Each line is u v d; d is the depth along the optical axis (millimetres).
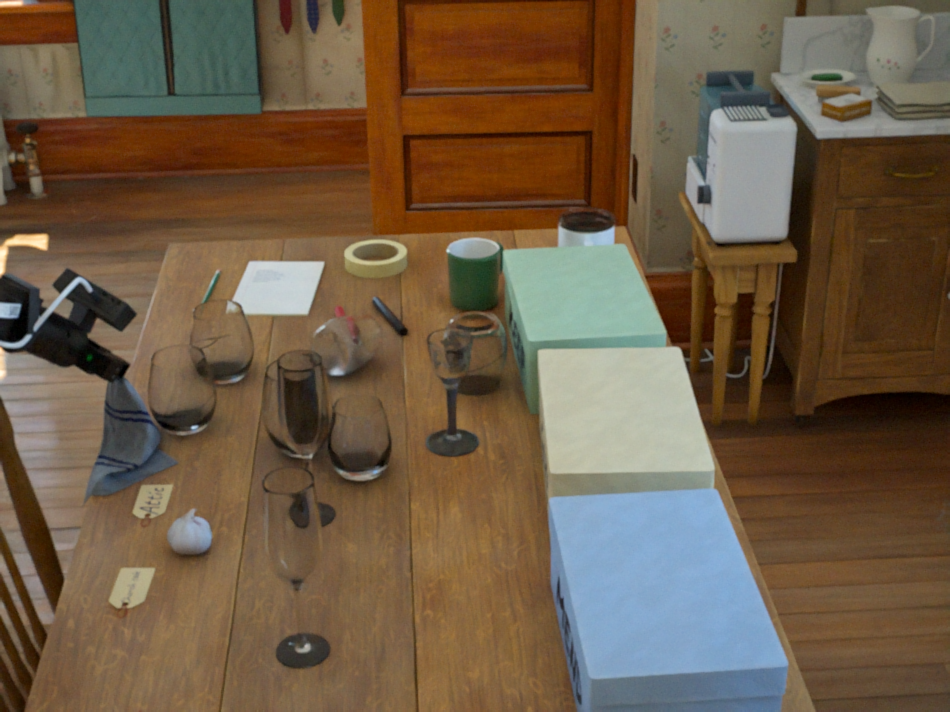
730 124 3125
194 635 1612
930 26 3406
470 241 2341
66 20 4759
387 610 1646
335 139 4997
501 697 1515
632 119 3874
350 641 1599
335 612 1644
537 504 1831
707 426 3476
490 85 3969
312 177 4982
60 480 3308
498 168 4074
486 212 4125
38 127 4781
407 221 4132
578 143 4051
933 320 3343
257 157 5009
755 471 3297
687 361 3767
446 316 2306
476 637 1602
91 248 4473
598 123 4014
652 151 3599
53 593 1900
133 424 1904
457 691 1524
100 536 1783
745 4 3445
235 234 4553
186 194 4860
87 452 3414
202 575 1710
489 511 1819
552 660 1565
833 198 3181
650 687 1374
